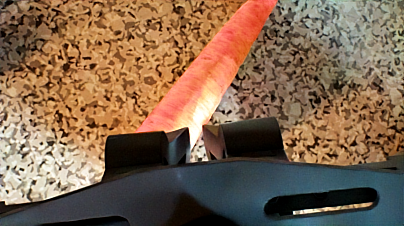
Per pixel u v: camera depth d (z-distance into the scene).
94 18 0.380
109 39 0.378
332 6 0.399
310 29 0.394
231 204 0.180
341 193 0.196
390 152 0.383
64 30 0.376
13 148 0.358
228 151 0.217
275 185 0.179
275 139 0.217
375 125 0.385
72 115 0.366
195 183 0.178
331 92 0.387
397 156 0.202
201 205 0.180
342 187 0.179
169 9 0.386
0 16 0.373
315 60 0.390
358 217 0.182
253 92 0.381
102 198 0.179
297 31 0.392
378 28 0.399
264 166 0.177
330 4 0.399
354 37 0.396
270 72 0.385
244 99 0.379
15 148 0.358
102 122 0.367
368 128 0.384
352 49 0.394
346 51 0.393
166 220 0.181
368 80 0.391
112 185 0.178
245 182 0.179
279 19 0.393
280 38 0.390
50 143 0.361
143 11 0.384
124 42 0.379
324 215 0.181
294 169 0.178
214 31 0.386
